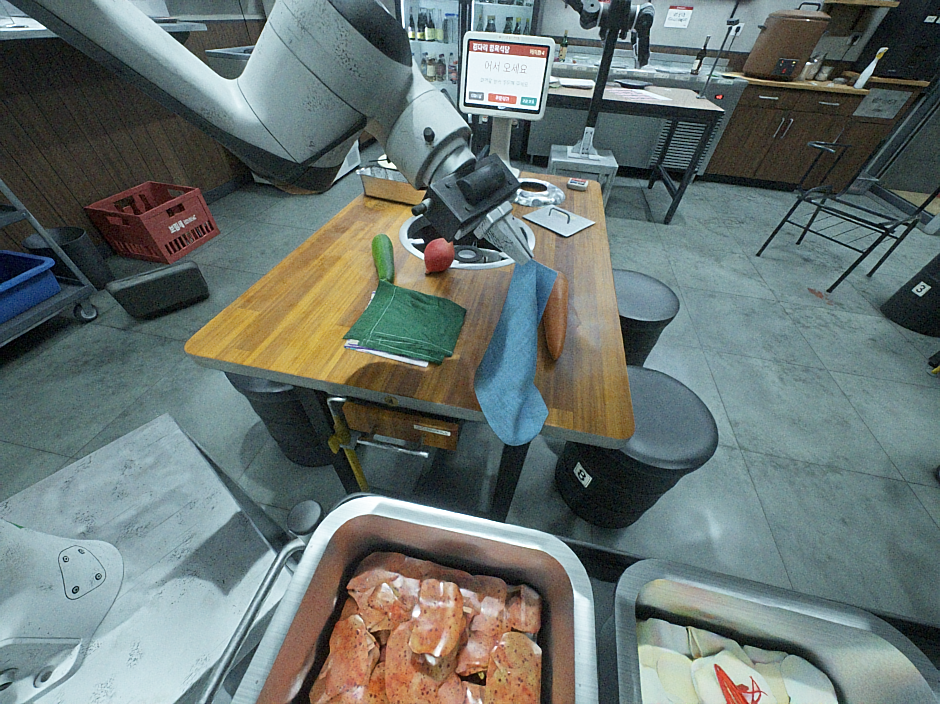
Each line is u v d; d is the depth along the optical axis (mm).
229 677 664
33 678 349
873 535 1171
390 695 193
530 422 546
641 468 844
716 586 202
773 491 1263
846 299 2204
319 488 1179
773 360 1761
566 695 176
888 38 2937
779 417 1505
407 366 615
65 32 208
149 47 232
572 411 566
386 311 693
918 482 1321
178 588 416
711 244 2647
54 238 1773
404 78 332
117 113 1999
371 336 644
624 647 180
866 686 200
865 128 3211
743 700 195
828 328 1977
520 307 441
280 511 1120
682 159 3440
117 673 362
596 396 591
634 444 849
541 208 1139
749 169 3502
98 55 221
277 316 690
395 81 322
